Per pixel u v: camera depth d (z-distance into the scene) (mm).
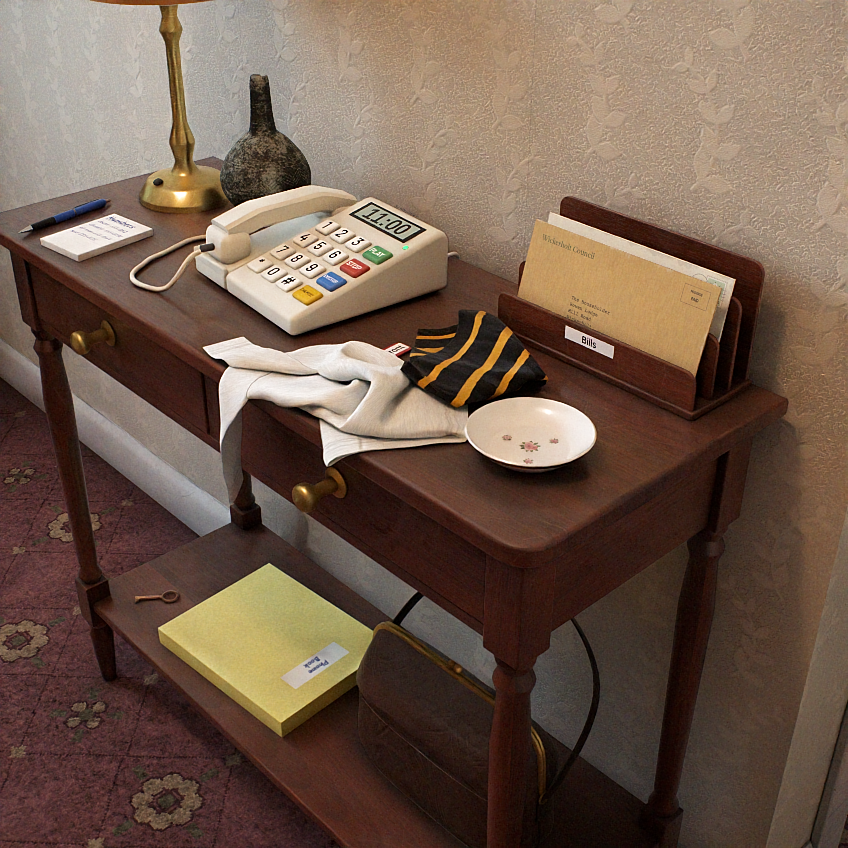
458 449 1009
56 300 1444
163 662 1658
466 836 1358
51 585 2069
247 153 1410
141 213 1482
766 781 1324
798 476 1140
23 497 2301
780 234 1058
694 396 1043
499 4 1208
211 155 1725
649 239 1125
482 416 1022
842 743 1385
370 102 1415
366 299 1214
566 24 1153
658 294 1070
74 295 1398
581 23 1139
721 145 1071
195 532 2207
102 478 2361
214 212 1485
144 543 2177
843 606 1216
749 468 1182
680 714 1297
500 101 1256
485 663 1664
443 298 1269
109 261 1351
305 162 1445
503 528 911
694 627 1228
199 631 1674
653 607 1362
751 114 1036
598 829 1412
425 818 1426
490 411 1029
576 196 1224
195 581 1814
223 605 1723
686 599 1218
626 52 1112
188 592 1791
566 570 996
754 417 1060
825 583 1161
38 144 2156
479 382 1071
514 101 1241
